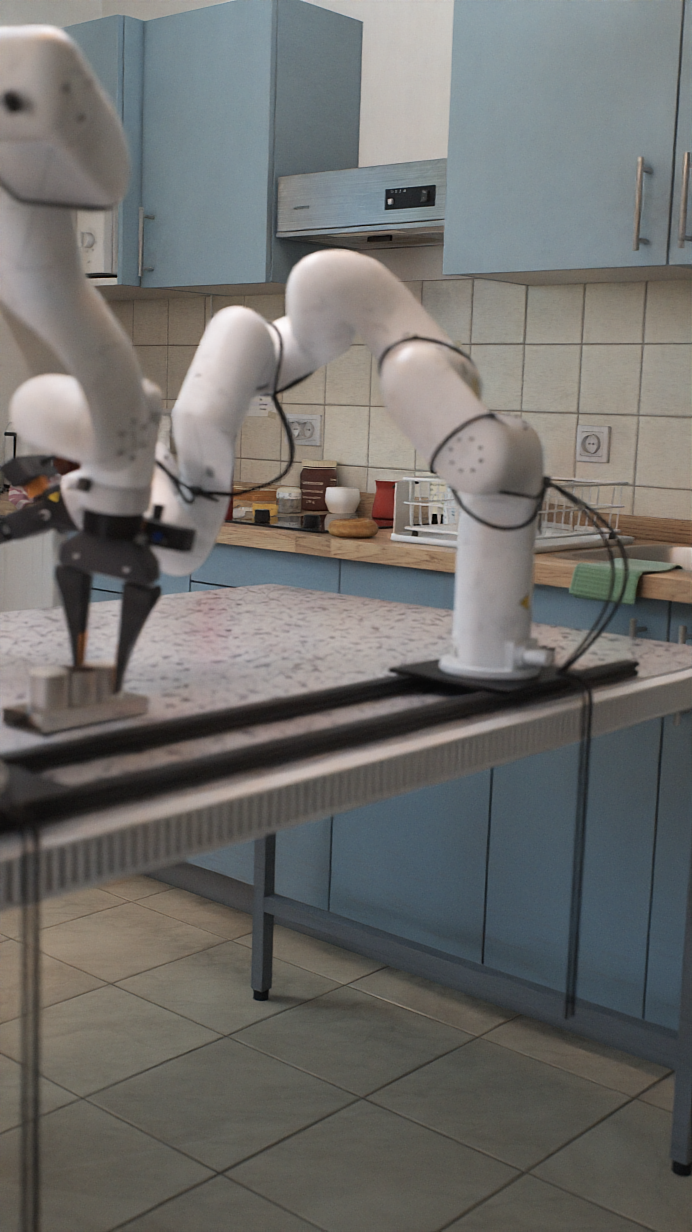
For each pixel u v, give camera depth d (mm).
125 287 3661
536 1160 2225
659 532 3031
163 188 3523
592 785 2532
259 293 3714
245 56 3302
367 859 2906
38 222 1233
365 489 3588
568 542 2901
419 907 2824
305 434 3702
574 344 3152
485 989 2411
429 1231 2024
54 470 1791
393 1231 2021
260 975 2770
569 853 2577
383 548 2757
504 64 2834
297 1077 2472
